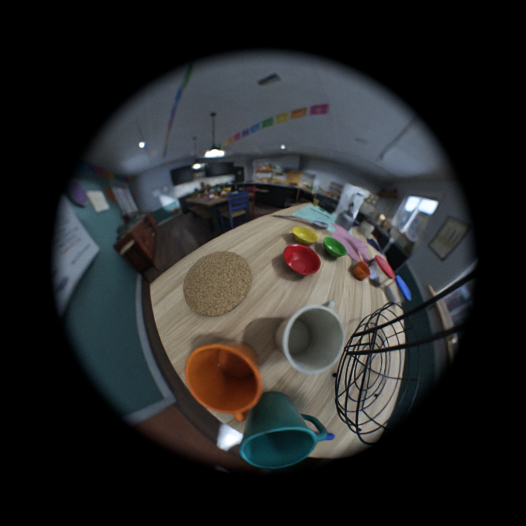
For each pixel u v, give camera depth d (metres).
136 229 0.751
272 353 0.118
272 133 1.121
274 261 0.265
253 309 0.175
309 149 1.707
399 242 0.603
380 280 0.221
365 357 0.072
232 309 0.167
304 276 0.235
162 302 0.147
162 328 0.107
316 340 0.109
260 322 0.158
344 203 2.649
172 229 2.177
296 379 0.080
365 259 0.262
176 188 2.398
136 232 0.742
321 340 0.098
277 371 0.094
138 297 0.638
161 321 0.116
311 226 0.449
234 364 0.096
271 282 0.220
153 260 1.246
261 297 0.194
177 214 3.149
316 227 0.449
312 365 0.059
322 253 0.304
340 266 0.265
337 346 0.064
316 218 0.550
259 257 0.273
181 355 0.085
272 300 0.190
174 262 1.278
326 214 0.683
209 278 0.204
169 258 1.332
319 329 0.113
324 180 3.009
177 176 1.969
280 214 0.525
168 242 1.690
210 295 0.176
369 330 0.063
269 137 1.351
